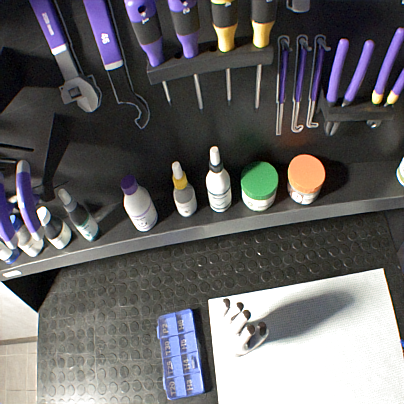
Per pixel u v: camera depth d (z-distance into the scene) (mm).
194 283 730
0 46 280
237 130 481
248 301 703
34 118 385
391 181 548
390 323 652
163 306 718
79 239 568
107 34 303
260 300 702
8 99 299
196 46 298
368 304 672
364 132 500
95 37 303
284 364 649
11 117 369
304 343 659
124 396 656
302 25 333
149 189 569
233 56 311
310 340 660
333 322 668
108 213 580
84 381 674
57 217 527
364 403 601
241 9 312
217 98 425
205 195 571
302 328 671
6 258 548
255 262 734
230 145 506
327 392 619
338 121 438
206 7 306
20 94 344
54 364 693
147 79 381
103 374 676
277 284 711
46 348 709
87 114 407
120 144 469
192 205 535
